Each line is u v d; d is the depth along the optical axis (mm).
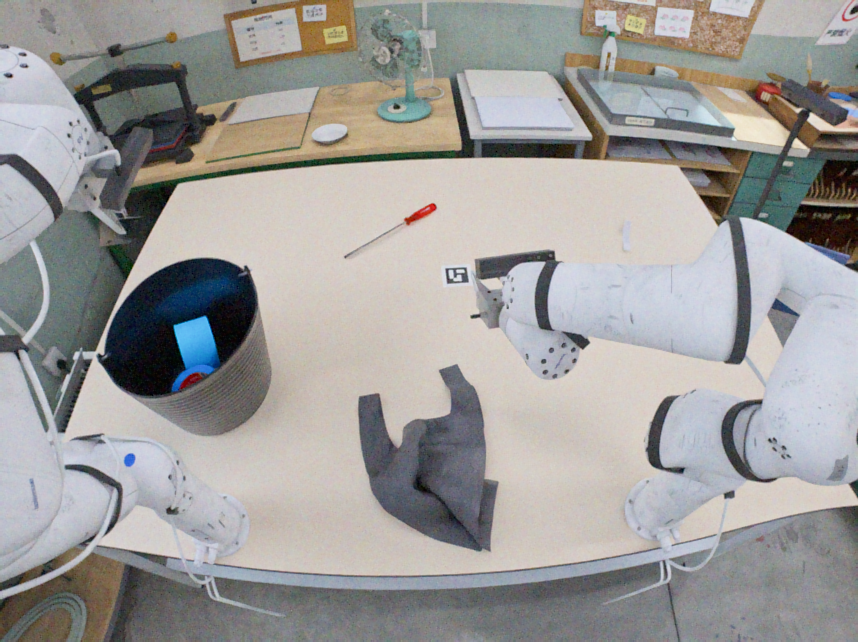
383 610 1335
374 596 1366
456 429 887
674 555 1199
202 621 1268
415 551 747
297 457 860
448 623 1305
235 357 745
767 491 763
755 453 404
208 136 1733
